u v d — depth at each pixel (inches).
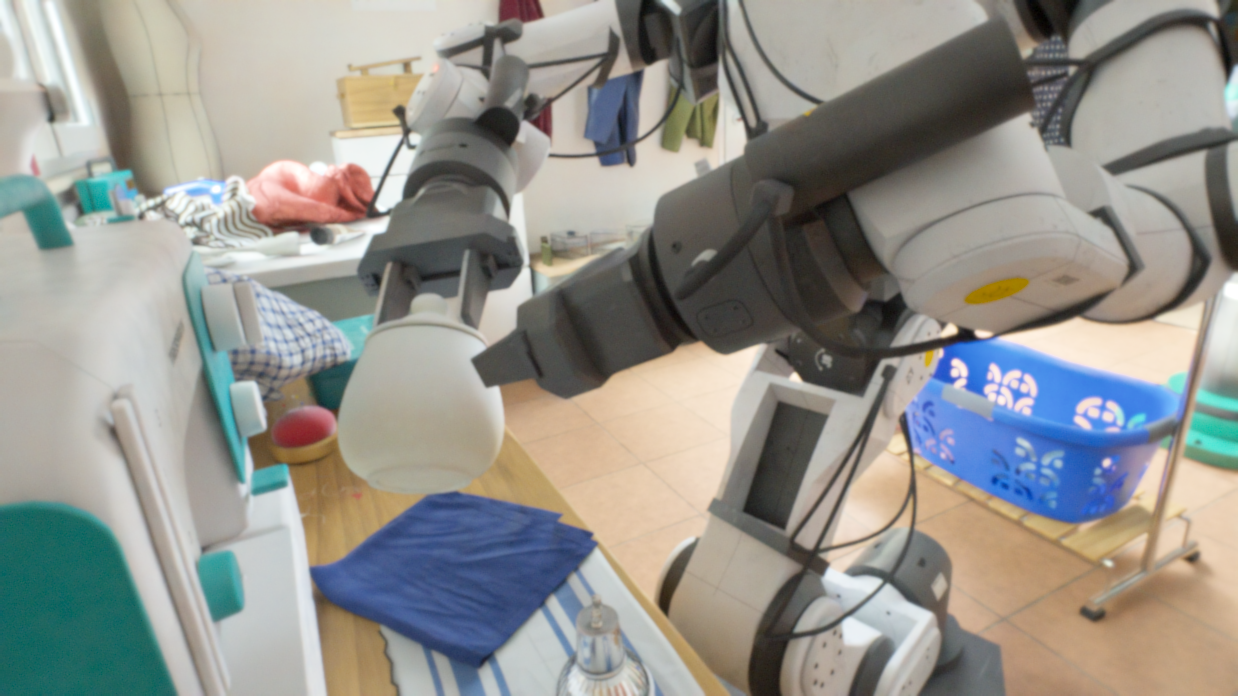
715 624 28.10
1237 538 65.68
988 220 9.62
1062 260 9.74
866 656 37.16
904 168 10.45
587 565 21.14
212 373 16.06
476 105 23.60
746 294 11.70
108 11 74.39
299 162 98.61
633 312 12.67
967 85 8.82
